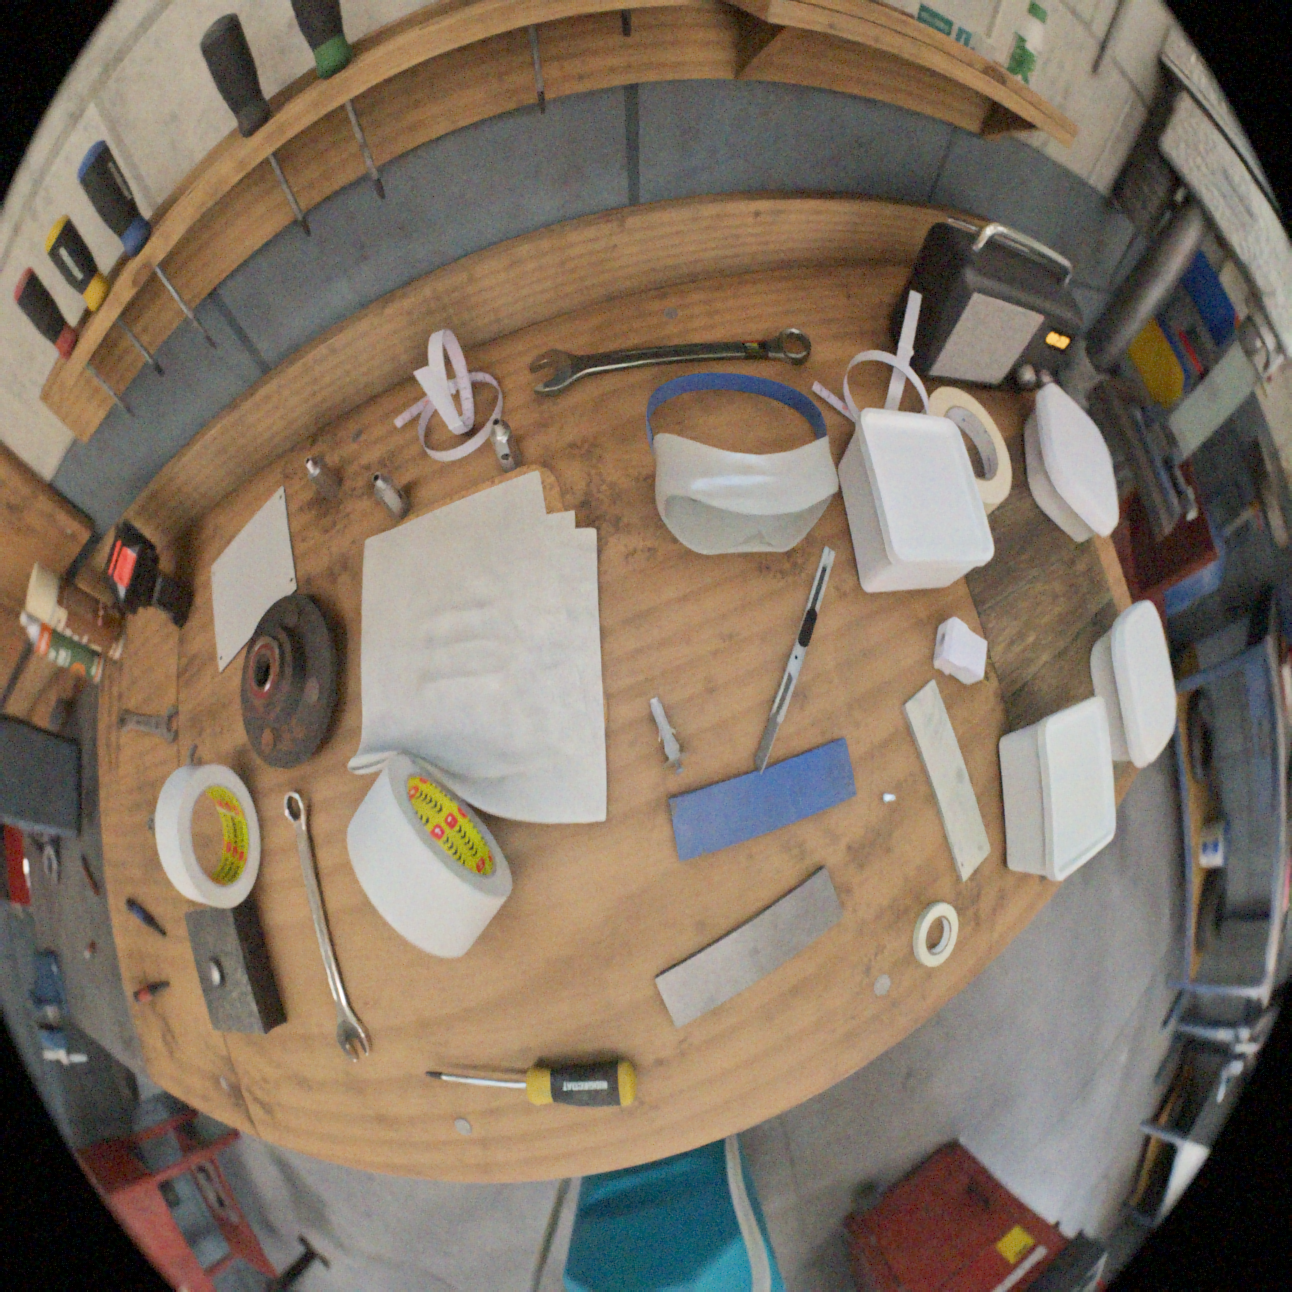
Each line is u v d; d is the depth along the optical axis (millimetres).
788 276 469
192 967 253
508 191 330
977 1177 551
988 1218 386
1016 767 286
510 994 282
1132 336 404
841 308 456
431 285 355
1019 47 150
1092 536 376
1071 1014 832
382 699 334
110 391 179
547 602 354
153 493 321
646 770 328
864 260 476
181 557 390
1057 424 337
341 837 310
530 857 311
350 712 339
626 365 418
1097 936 907
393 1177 787
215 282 222
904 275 484
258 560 379
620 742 334
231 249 212
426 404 406
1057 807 240
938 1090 856
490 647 345
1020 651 341
